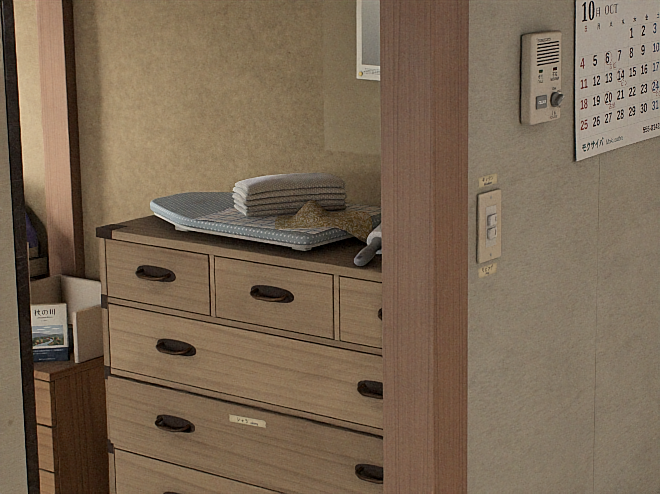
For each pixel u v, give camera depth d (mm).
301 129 4024
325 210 3708
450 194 2693
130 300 3855
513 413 2964
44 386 4132
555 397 3080
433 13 2594
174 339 3781
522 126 2871
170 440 3830
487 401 2887
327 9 3911
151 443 3872
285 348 3576
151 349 3833
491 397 2896
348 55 3896
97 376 4249
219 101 4172
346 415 3503
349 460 3504
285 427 3601
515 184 2876
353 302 3437
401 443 2783
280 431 3612
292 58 4002
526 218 2919
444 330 2727
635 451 3374
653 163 3285
